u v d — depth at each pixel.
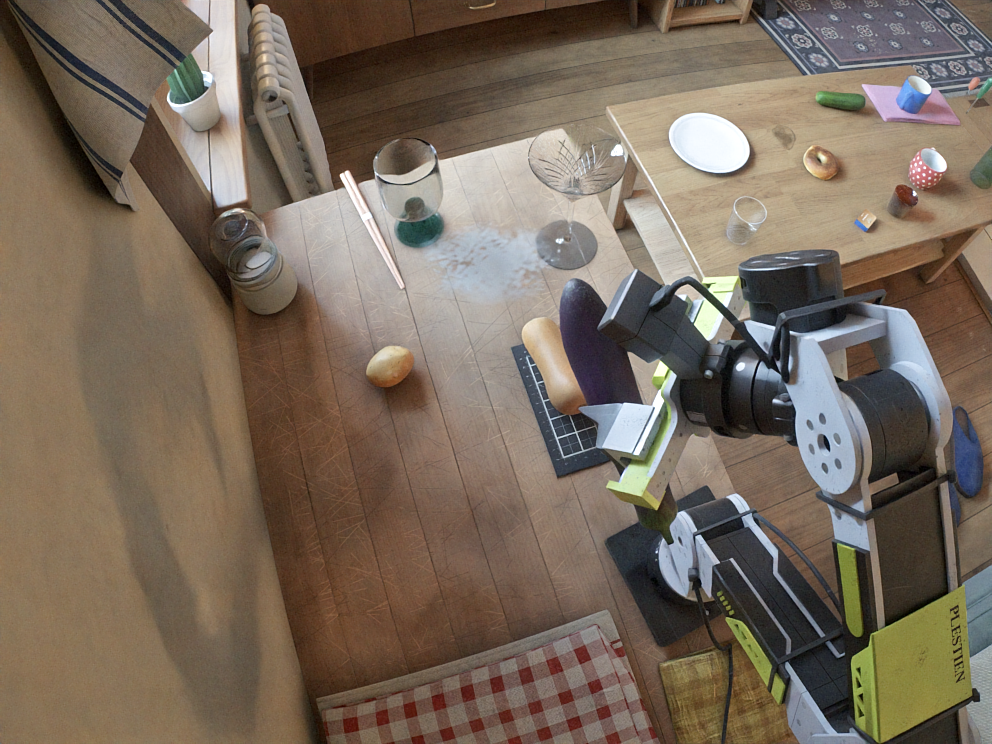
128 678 0.330
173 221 0.679
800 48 2.236
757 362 0.373
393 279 0.864
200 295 0.726
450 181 0.931
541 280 0.856
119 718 0.302
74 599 0.307
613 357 0.489
